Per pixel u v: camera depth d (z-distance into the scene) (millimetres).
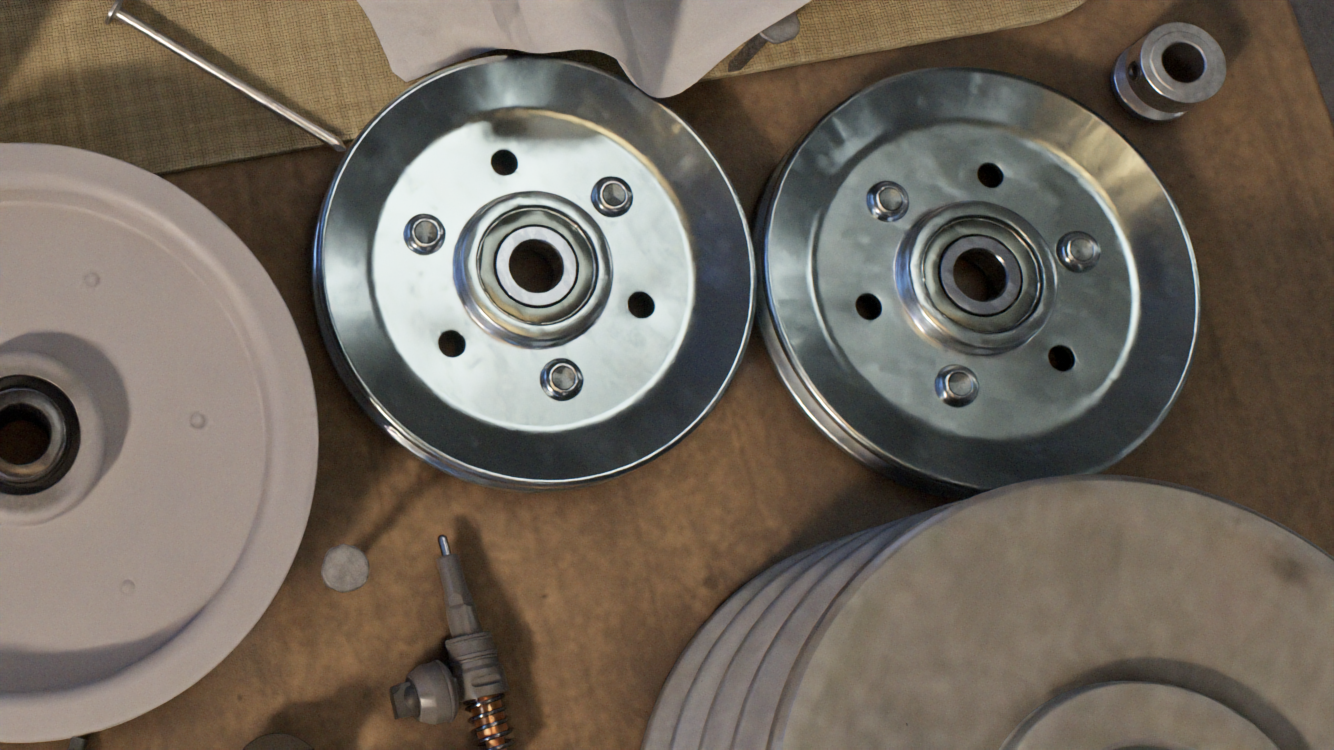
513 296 470
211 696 457
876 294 477
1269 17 505
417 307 472
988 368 472
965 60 501
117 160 456
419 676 448
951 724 375
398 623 462
